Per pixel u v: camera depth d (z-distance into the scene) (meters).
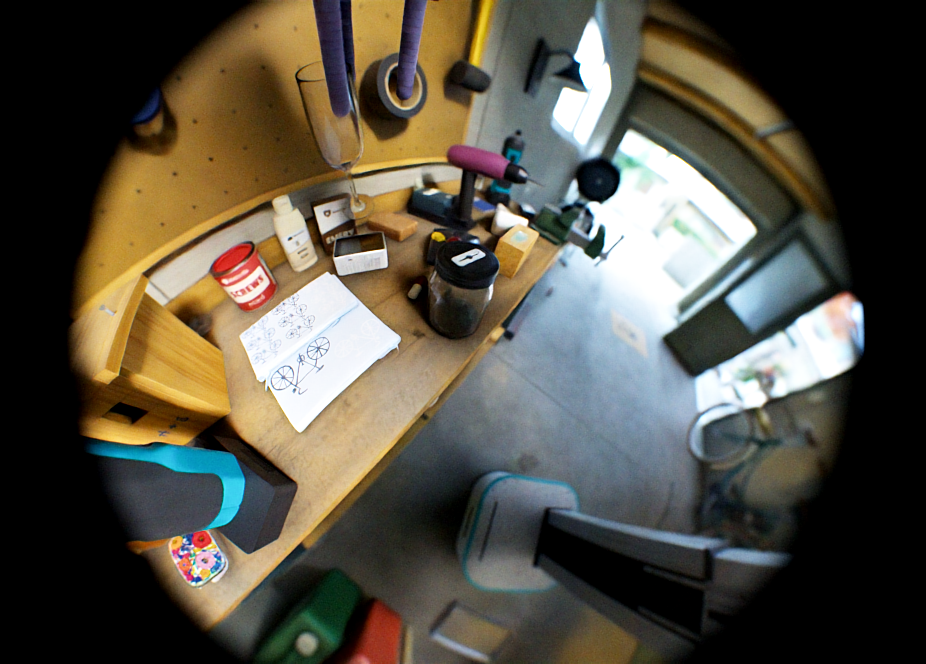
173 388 0.082
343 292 0.270
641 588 0.166
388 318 0.285
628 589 0.186
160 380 0.070
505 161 0.312
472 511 0.634
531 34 0.237
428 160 0.416
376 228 0.391
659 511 0.813
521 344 1.390
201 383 0.122
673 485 0.918
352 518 0.638
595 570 0.287
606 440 1.094
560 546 0.446
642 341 1.797
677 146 1.296
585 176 1.700
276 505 0.106
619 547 0.279
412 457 0.870
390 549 0.597
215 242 0.175
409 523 0.688
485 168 0.328
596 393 1.291
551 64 0.373
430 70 0.219
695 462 1.066
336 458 0.172
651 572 0.174
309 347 0.226
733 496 0.613
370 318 0.264
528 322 1.524
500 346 1.343
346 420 0.198
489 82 0.264
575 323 1.654
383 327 0.261
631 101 1.305
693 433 1.250
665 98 1.002
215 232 0.167
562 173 1.408
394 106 0.206
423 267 0.362
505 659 0.305
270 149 0.156
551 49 0.311
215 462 0.081
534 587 0.424
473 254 0.219
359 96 0.190
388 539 0.623
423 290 0.329
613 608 0.177
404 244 0.393
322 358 0.220
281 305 0.233
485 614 0.457
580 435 1.090
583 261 2.452
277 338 0.210
